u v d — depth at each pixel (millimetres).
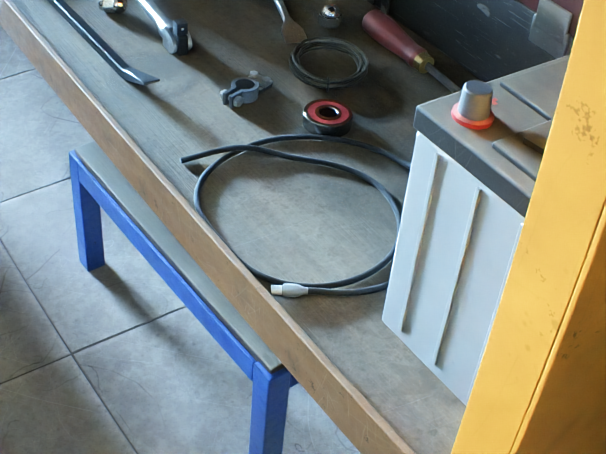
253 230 786
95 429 947
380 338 707
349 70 985
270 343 731
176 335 1053
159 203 827
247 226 789
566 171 401
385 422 633
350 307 728
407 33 1056
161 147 862
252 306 735
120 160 874
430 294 651
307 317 717
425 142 599
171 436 949
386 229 800
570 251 416
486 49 963
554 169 407
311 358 681
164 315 1076
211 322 858
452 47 1008
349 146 884
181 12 1054
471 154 562
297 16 1065
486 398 508
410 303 676
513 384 483
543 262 433
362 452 664
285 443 954
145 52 984
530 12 886
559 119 394
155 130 881
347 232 793
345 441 962
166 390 993
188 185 824
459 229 600
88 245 1089
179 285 889
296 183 837
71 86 925
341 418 674
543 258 433
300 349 691
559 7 846
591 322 450
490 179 555
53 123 1334
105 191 973
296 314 719
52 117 1345
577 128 387
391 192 838
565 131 393
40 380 987
